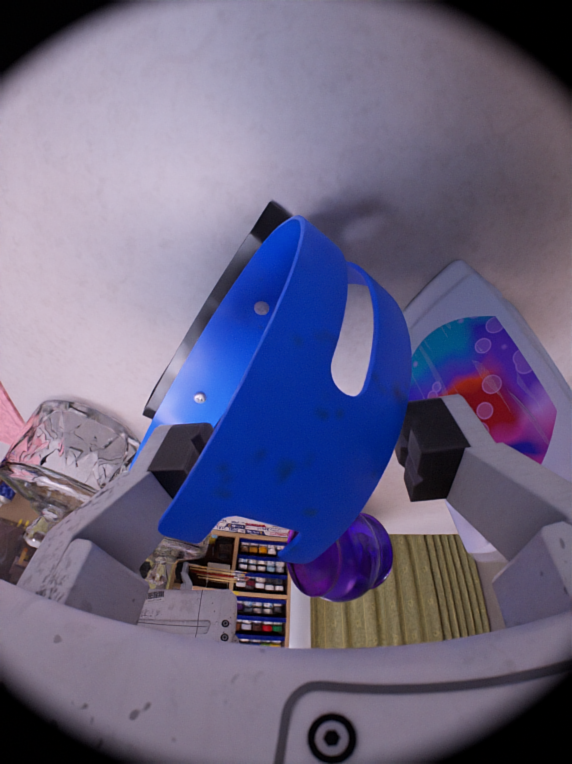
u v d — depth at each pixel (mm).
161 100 82
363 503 51
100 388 211
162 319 160
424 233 116
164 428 67
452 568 1242
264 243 105
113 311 156
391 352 55
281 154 97
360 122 87
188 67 74
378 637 1042
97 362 189
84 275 138
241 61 73
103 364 190
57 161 95
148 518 56
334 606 1089
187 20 61
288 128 90
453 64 66
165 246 127
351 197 108
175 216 116
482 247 117
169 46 68
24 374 204
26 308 155
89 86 75
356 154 95
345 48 68
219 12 60
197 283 142
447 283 122
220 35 66
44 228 117
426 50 64
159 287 144
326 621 1067
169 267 135
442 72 69
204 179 105
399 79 74
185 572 309
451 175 96
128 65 71
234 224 119
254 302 128
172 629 233
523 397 78
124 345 176
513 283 128
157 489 57
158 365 188
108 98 79
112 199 110
